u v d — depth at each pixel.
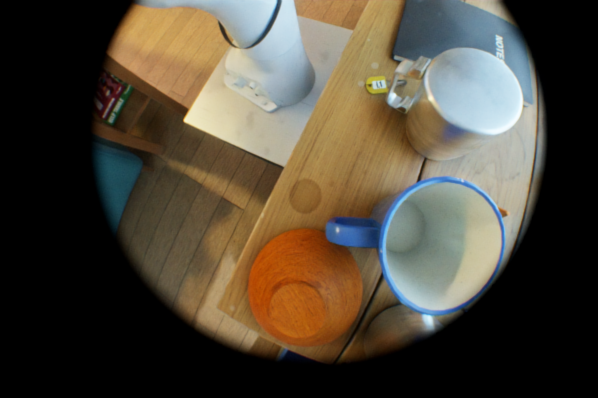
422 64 0.164
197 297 0.987
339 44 0.484
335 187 0.225
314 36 0.497
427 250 0.179
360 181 0.225
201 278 1.018
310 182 0.228
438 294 0.119
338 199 0.221
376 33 0.279
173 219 1.121
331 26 0.502
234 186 1.154
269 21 0.251
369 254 0.203
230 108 0.457
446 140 0.163
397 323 0.154
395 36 0.276
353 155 0.234
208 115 0.456
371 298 0.194
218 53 1.434
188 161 1.217
